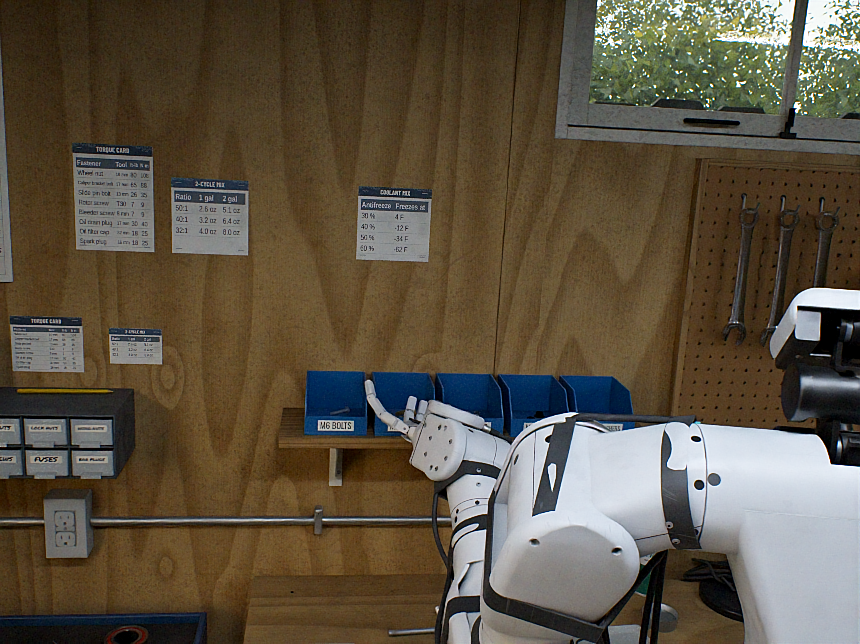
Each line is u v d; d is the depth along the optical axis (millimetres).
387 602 1585
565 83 1514
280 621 1506
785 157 1592
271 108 1465
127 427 1497
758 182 1597
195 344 1541
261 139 1474
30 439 1396
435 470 1097
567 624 699
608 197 1569
